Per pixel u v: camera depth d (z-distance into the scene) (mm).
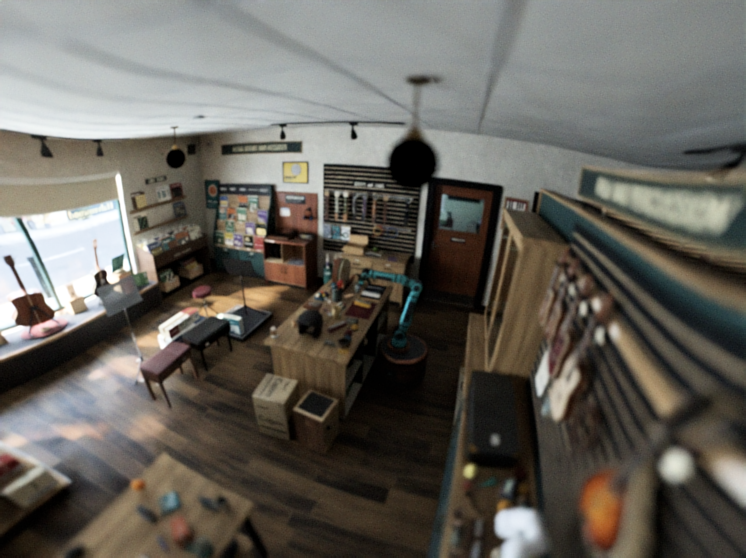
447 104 1921
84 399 2835
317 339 2986
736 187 686
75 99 1265
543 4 467
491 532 1321
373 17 611
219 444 2672
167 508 1349
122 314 4180
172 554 1169
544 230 2204
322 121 3978
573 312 1424
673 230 872
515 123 2367
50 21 612
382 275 3244
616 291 1171
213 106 1978
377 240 5543
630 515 661
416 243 5366
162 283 5208
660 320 809
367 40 784
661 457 693
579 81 860
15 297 2895
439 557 1310
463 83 1245
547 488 1349
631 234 1192
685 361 680
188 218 6066
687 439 573
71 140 3392
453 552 1204
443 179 4789
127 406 2871
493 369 2387
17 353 2833
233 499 1492
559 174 4194
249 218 5989
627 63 659
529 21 534
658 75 714
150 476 1511
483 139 4375
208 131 4767
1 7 602
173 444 2562
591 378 1240
